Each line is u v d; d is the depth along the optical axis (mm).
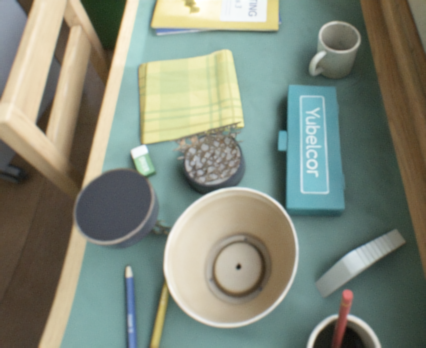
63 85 836
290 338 531
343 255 594
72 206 1368
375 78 787
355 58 815
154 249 589
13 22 1257
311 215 622
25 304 1201
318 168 635
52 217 1344
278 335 533
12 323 1178
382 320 547
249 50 816
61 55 1740
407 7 781
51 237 1307
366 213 632
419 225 625
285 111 734
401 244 599
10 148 1346
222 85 745
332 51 714
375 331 540
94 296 550
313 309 552
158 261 579
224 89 738
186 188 644
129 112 720
